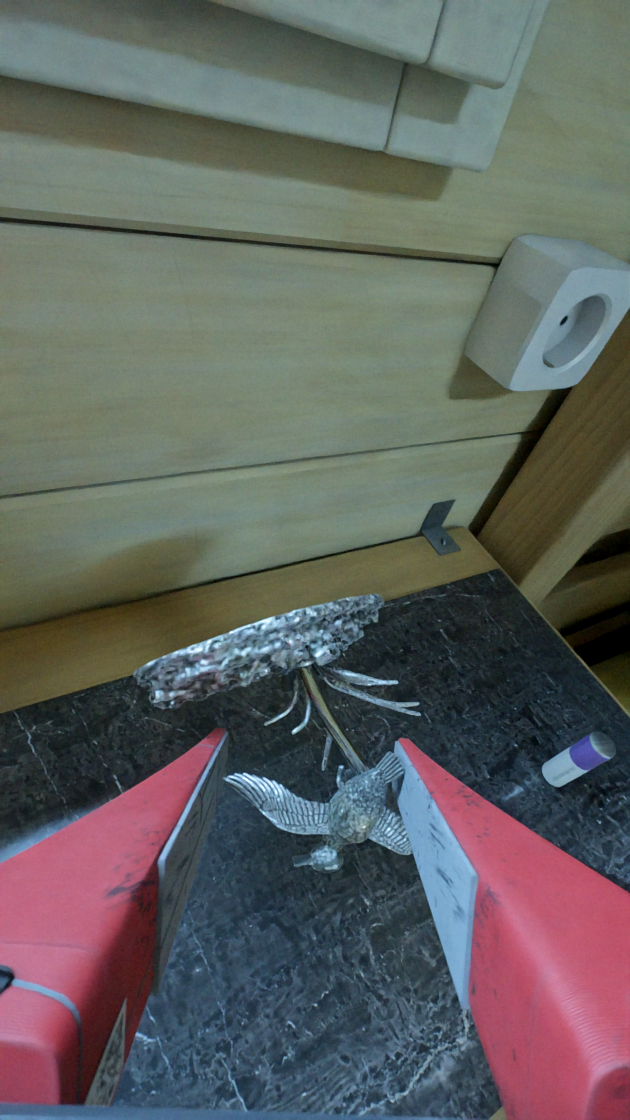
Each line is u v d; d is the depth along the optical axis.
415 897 0.234
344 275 0.221
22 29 0.115
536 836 0.098
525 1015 0.066
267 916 0.217
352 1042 0.195
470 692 0.319
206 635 0.308
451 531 0.430
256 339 0.225
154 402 0.226
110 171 0.159
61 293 0.178
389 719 0.294
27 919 0.066
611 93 0.213
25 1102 0.050
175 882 0.093
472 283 0.255
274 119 0.148
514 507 0.405
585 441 0.339
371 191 0.199
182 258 0.187
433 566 0.394
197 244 0.188
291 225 0.196
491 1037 0.075
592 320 0.267
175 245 0.185
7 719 0.249
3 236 0.160
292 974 0.205
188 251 0.187
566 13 0.183
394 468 0.343
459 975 0.088
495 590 0.389
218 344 0.219
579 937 0.069
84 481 0.240
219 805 0.243
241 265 0.198
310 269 0.212
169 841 0.090
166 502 0.273
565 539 0.376
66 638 0.287
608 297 0.247
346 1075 0.189
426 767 0.132
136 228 0.177
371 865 0.239
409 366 0.278
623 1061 0.052
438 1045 0.200
